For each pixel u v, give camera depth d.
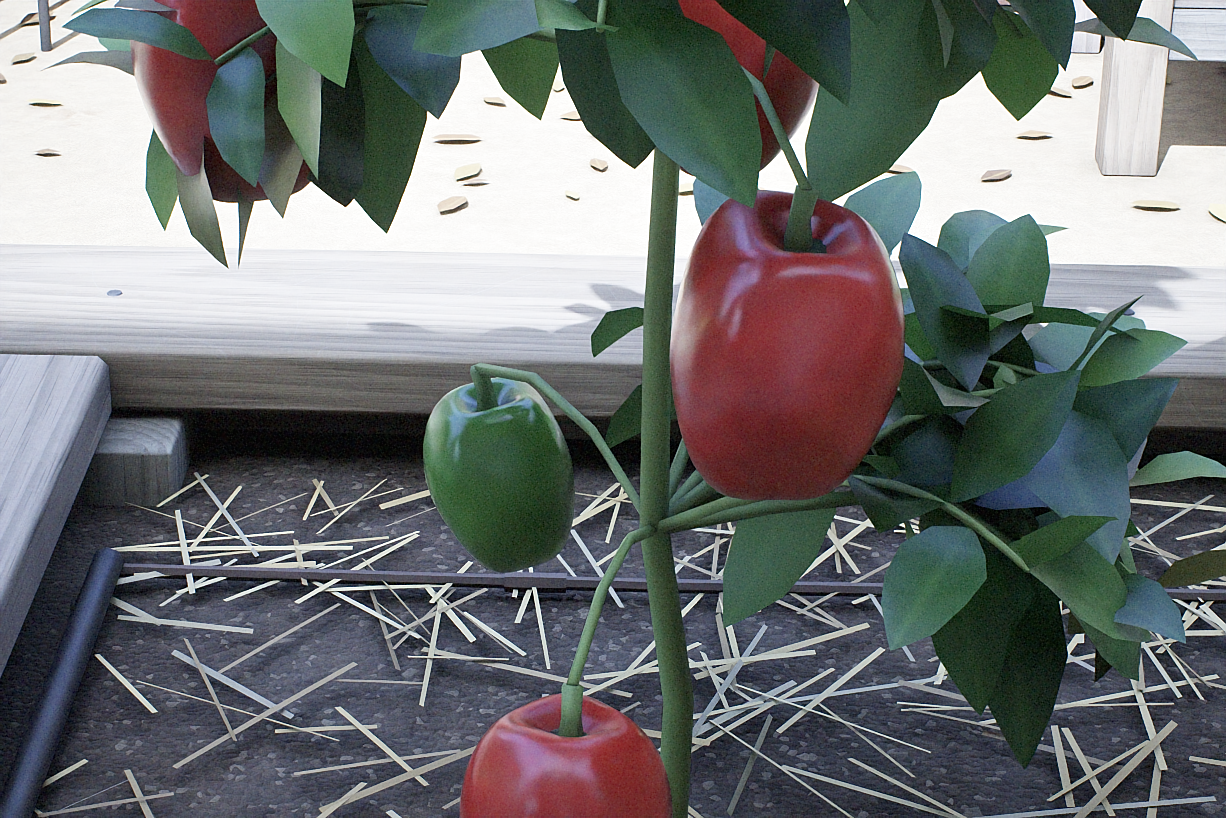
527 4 0.791
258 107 0.913
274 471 1.403
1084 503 0.903
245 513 1.362
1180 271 1.480
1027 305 0.970
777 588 1.100
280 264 1.472
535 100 1.098
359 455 1.420
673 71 0.784
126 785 1.144
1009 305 1.010
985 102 3.599
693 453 0.859
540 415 1.106
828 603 1.291
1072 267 1.483
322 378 1.374
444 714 1.198
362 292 1.439
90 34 0.906
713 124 0.785
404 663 1.236
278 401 1.380
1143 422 0.958
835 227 0.852
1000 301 1.023
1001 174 3.344
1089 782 1.157
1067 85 3.666
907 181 1.107
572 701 0.920
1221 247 3.154
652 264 0.978
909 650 1.253
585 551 1.316
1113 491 0.905
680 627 1.043
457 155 3.393
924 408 0.938
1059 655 0.995
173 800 1.135
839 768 1.166
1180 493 1.398
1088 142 3.466
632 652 1.249
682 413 0.855
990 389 0.944
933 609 0.873
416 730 1.187
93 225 3.168
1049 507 0.957
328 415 1.440
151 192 1.006
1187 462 1.026
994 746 1.182
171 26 0.927
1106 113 3.330
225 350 1.373
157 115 0.961
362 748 1.174
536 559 1.128
